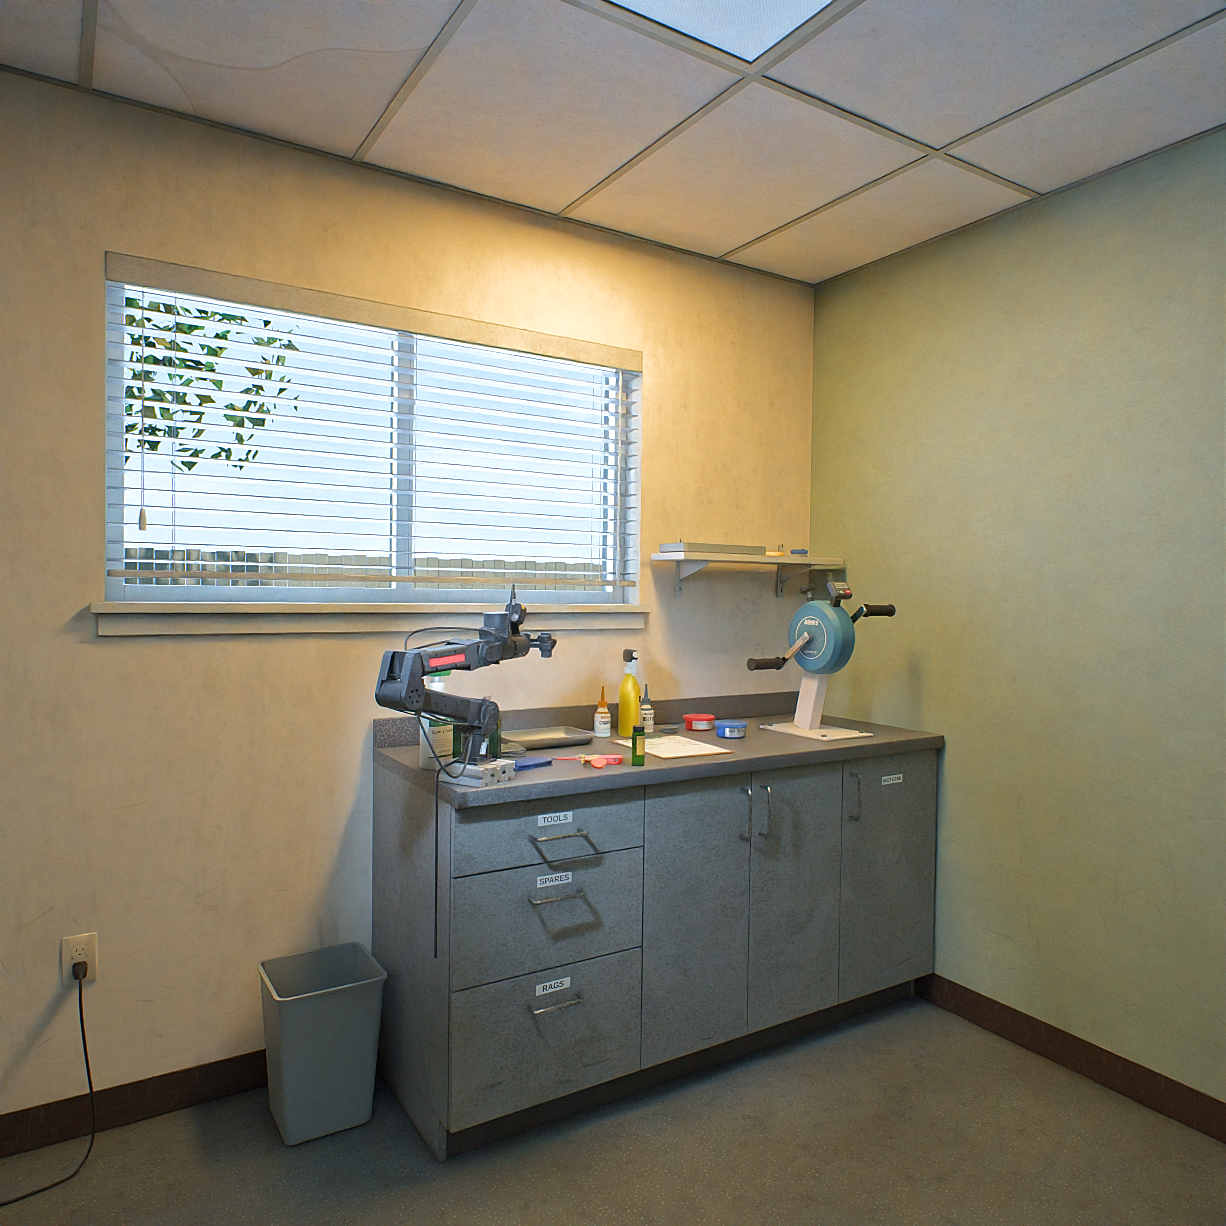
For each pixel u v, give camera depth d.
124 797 2.125
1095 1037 2.396
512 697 2.667
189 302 2.199
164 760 2.169
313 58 1.905
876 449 3.034
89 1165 1.989
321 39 1.839
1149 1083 2.272
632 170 2.394
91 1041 2.101
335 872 2.398
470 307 2.562
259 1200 1.884
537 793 2.025
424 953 2.094
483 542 2.668
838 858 2.584
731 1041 2.475
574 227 2.737
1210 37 1.793
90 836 2.089
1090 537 2.407
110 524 2.132
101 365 2.076
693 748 2.465
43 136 2.003
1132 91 1.988
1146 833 2.284
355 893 2.429
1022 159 2.305
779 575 3.206
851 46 1.840
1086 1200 1.920
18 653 2.004
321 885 2.379
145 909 2.155
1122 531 2.335
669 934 2.263
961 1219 1.856
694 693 3.034
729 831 2.361
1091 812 2.405
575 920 2.113
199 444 2.244
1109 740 2.364
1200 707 2.176
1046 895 2.514
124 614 2.104
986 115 2.097
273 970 2.241
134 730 2.132
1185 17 1.733
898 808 2.718
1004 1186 1.962
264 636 2.285
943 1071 2.433
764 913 2.435
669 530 2.960
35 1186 1.917
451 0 1.713
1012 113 2.080
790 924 2.489
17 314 1.986
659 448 2.930
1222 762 2.135
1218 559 2.142
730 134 2.198
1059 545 2.481
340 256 2.362
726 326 3.066
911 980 2.878
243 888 2.274
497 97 2.050
